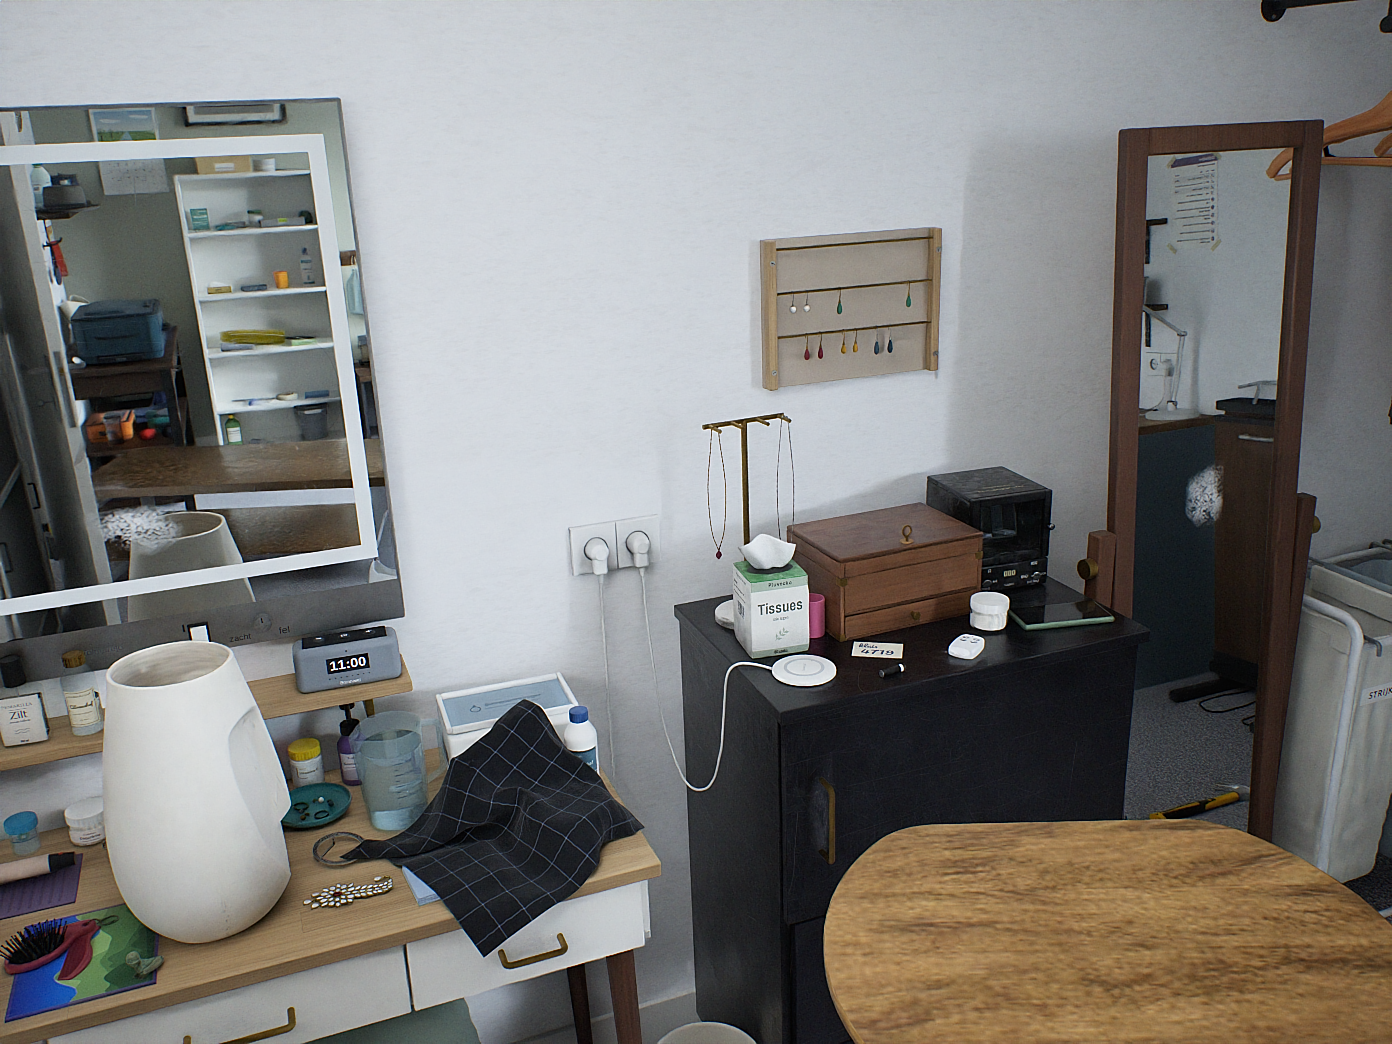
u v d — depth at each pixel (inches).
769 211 74.60
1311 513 84.14
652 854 64.22
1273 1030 35.29
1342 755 87.24
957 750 70.92
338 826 67.85
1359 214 92.67
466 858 63.53
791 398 79.00
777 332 76.66
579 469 74.92
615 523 76.50
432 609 74.02
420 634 74.21
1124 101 81.83
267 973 56.95
